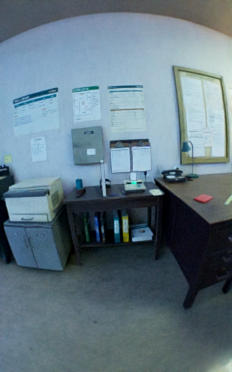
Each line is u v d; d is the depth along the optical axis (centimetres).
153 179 176.6
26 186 129.2
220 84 146.4
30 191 123.7
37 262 133.5
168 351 53.4
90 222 188.1
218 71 143.1
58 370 42.4
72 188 178.4
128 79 151.0
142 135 165.5
